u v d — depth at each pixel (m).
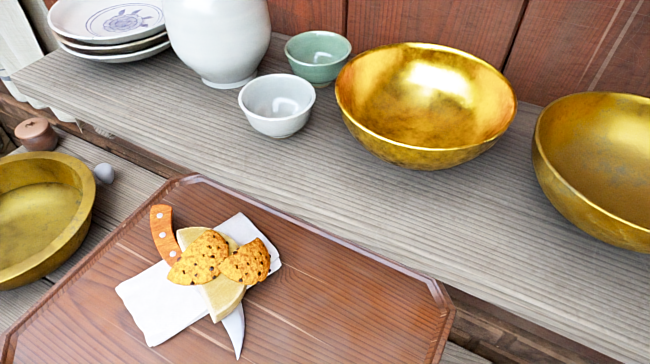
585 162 0.352
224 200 0.674
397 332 0.526
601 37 0.428
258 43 0.407
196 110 0.421
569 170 0.347
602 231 0.269
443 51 0.390
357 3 0.542
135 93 0.441
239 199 0.675
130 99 0.434
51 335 0.526
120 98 0.435
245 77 0.443
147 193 0.976
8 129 1.425
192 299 0.545
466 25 0.492
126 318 0.540
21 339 0.522
